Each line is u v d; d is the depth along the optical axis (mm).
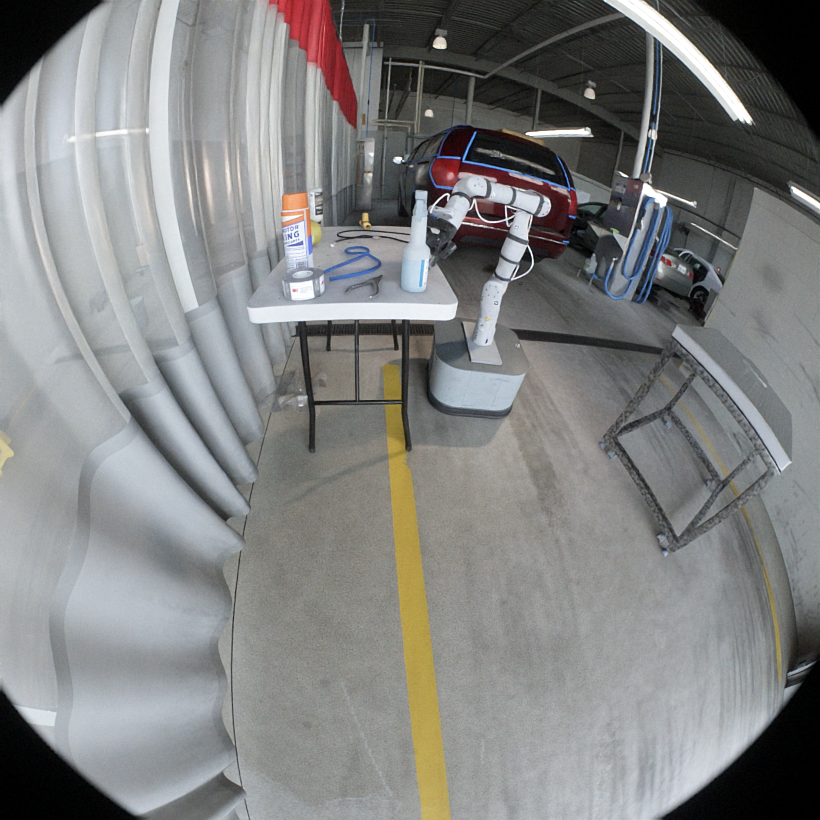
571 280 3373
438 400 1392
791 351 629
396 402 1083
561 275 3460
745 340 1148
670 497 1045
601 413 1489
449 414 1397
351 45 3925
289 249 684
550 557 901
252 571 808
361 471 1157
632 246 2579
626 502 1053
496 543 955
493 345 1336
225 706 417
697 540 828
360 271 795
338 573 851
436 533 983
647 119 1441
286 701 492
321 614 739
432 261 796
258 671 551
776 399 520
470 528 1000
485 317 1222
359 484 1113
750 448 1101
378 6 2028
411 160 3518
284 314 640
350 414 1375
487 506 1068
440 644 689
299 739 391
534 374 1703
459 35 3213
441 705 527
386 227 1294
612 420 1451
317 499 1049
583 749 282
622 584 772
